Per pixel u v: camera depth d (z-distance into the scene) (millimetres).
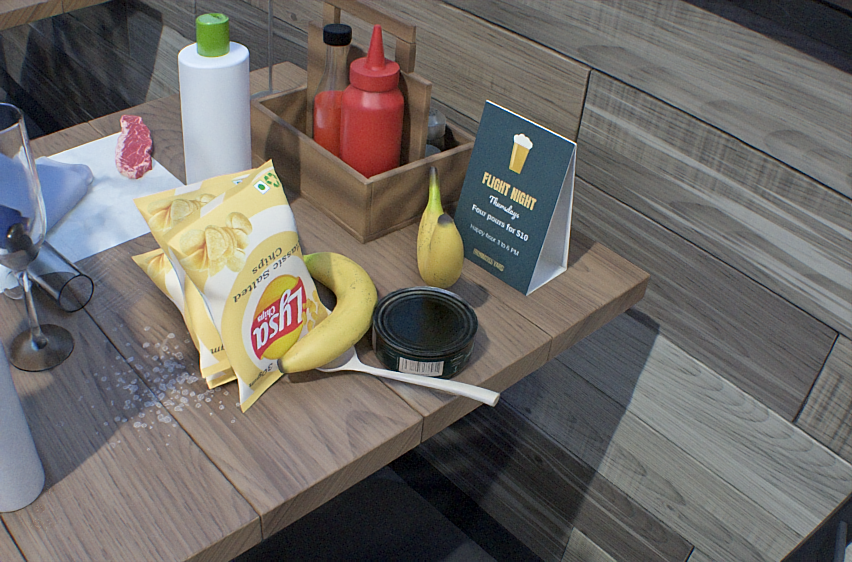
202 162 743
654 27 797
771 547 935
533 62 927
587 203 956
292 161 863
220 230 595
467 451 1347
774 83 725
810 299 782
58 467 574
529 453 1219
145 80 1720
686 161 831
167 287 688
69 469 574
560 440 1157
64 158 902
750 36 724
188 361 673
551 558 1290
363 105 760
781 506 903
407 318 694
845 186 711
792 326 810
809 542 536
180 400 639
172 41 1559
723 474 954
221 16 692
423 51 1052
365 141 781
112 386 643
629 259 941
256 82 1085
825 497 851
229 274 594
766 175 768
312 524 907
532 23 910
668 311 927
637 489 1076
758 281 821
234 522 557
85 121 2097
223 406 639
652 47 809
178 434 612
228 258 593
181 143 945
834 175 716
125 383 647
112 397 634
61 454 584
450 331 686
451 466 1401
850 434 801
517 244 770
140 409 627
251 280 609
